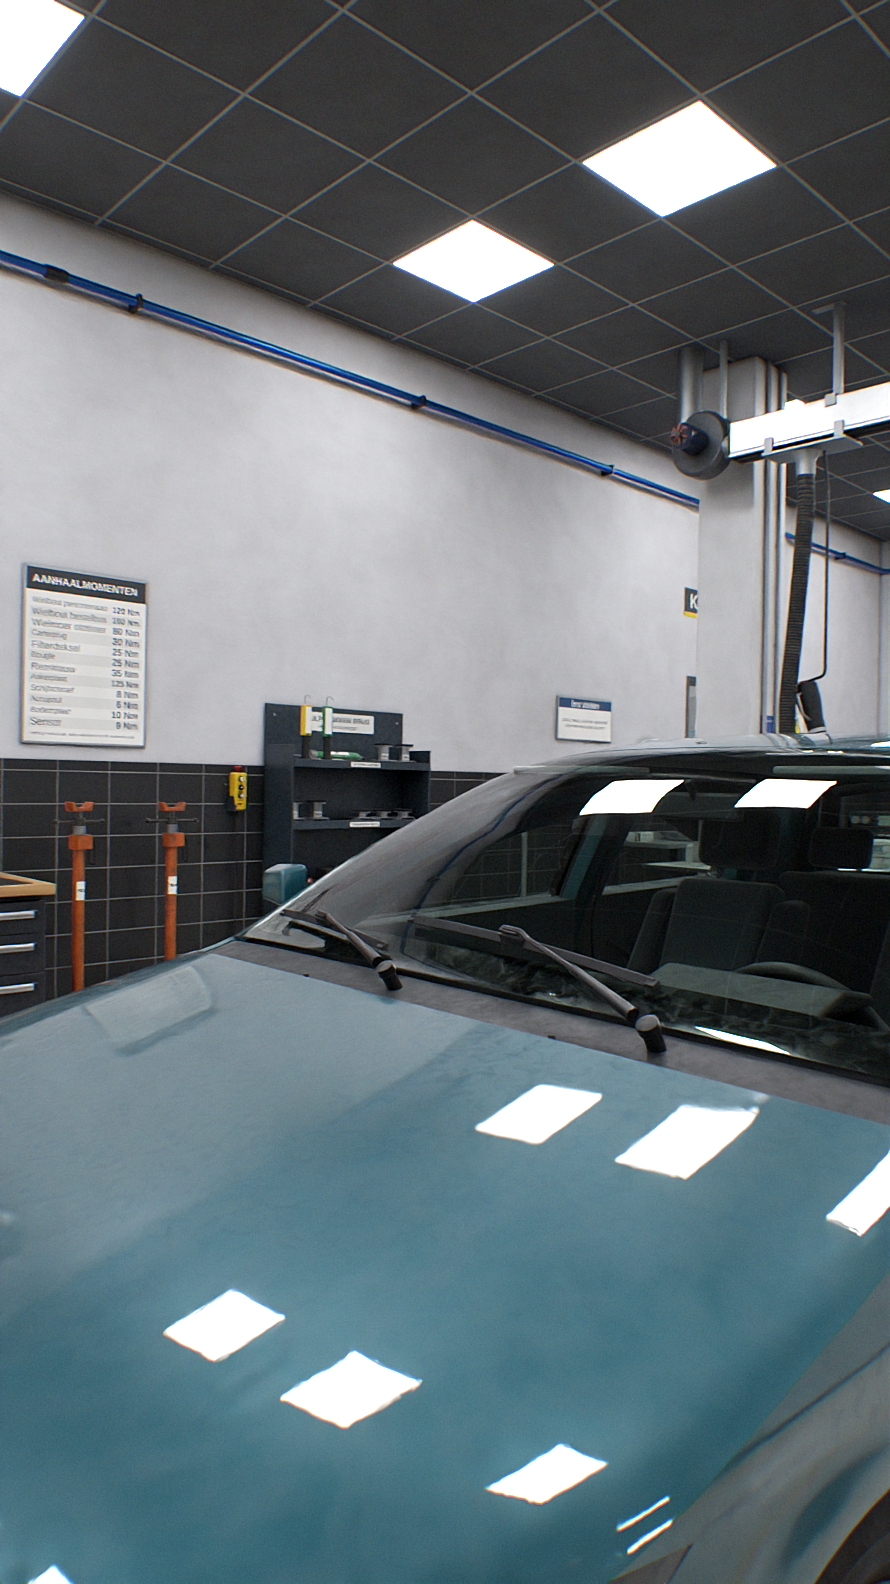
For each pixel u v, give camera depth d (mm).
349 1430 790
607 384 6510
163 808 4714
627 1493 739
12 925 3845
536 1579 688
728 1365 843
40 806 4595
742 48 3450
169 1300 952
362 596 5843
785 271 4997
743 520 6055
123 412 4824
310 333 5549
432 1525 716
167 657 5018
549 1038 1465
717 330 5685
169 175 4280
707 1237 984
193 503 5093
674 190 4318
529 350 6019
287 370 5454
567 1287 927
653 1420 793
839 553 9652
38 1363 895
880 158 4047
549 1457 762
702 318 5542
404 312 5553
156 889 4998
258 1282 964
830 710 9776
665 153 4058
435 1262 971
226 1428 802
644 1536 718
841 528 9865
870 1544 950
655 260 4932
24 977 3880
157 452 4951
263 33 3427
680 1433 784
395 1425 791
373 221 4633
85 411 4696
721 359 5813
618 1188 1065
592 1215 1024
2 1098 1468
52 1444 809
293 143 4052
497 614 6603
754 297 5281
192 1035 1622
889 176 4167
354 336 5756
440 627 6264
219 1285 966
